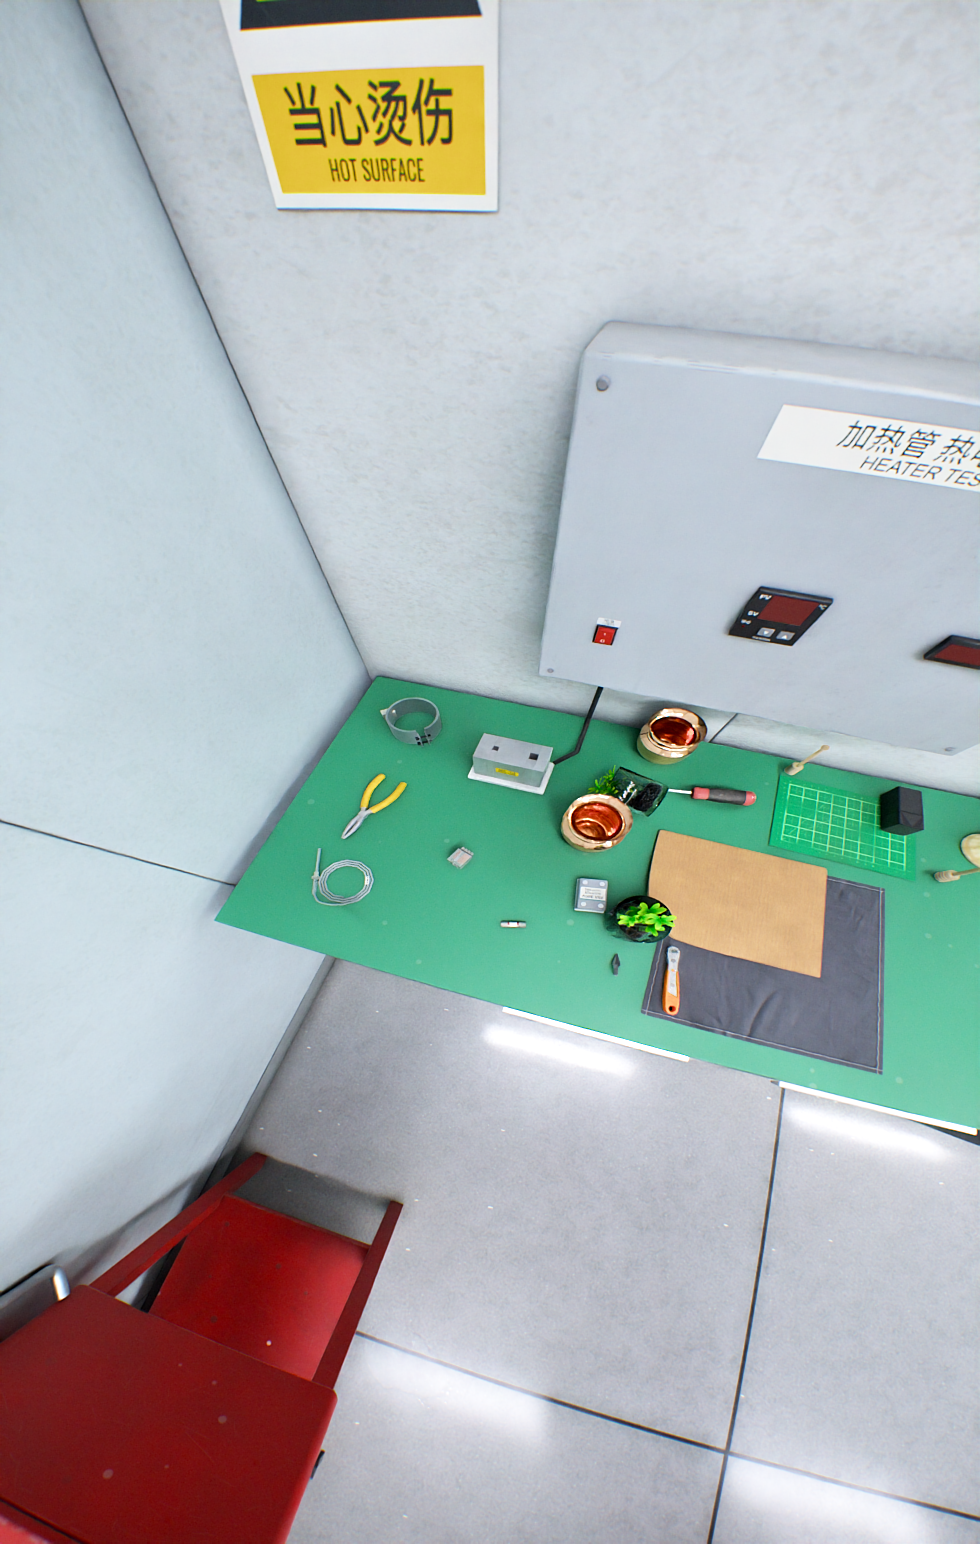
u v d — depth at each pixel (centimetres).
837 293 29.7
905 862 74.2
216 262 36.6
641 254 30.5
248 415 49.1
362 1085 124.3
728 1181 112.6
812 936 68.5
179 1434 47.0
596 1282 102.9
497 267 33.1
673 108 24.1
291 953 109.7
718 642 53.8
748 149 24.9
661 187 27.2
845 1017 63.2
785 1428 88.6
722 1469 85.5
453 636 78.1
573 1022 63.6
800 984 65.5
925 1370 92.6
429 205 30.5
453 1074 125.6
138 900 59.0
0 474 31.8
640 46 22.3
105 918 54.9
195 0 23.8
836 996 64.6
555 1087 123.8
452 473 50.3
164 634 49.6
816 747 80.6
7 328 28.9
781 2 20.0
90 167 28.9
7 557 34.2
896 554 38.6
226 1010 89.5
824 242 27.7
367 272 35.2
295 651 72.2
